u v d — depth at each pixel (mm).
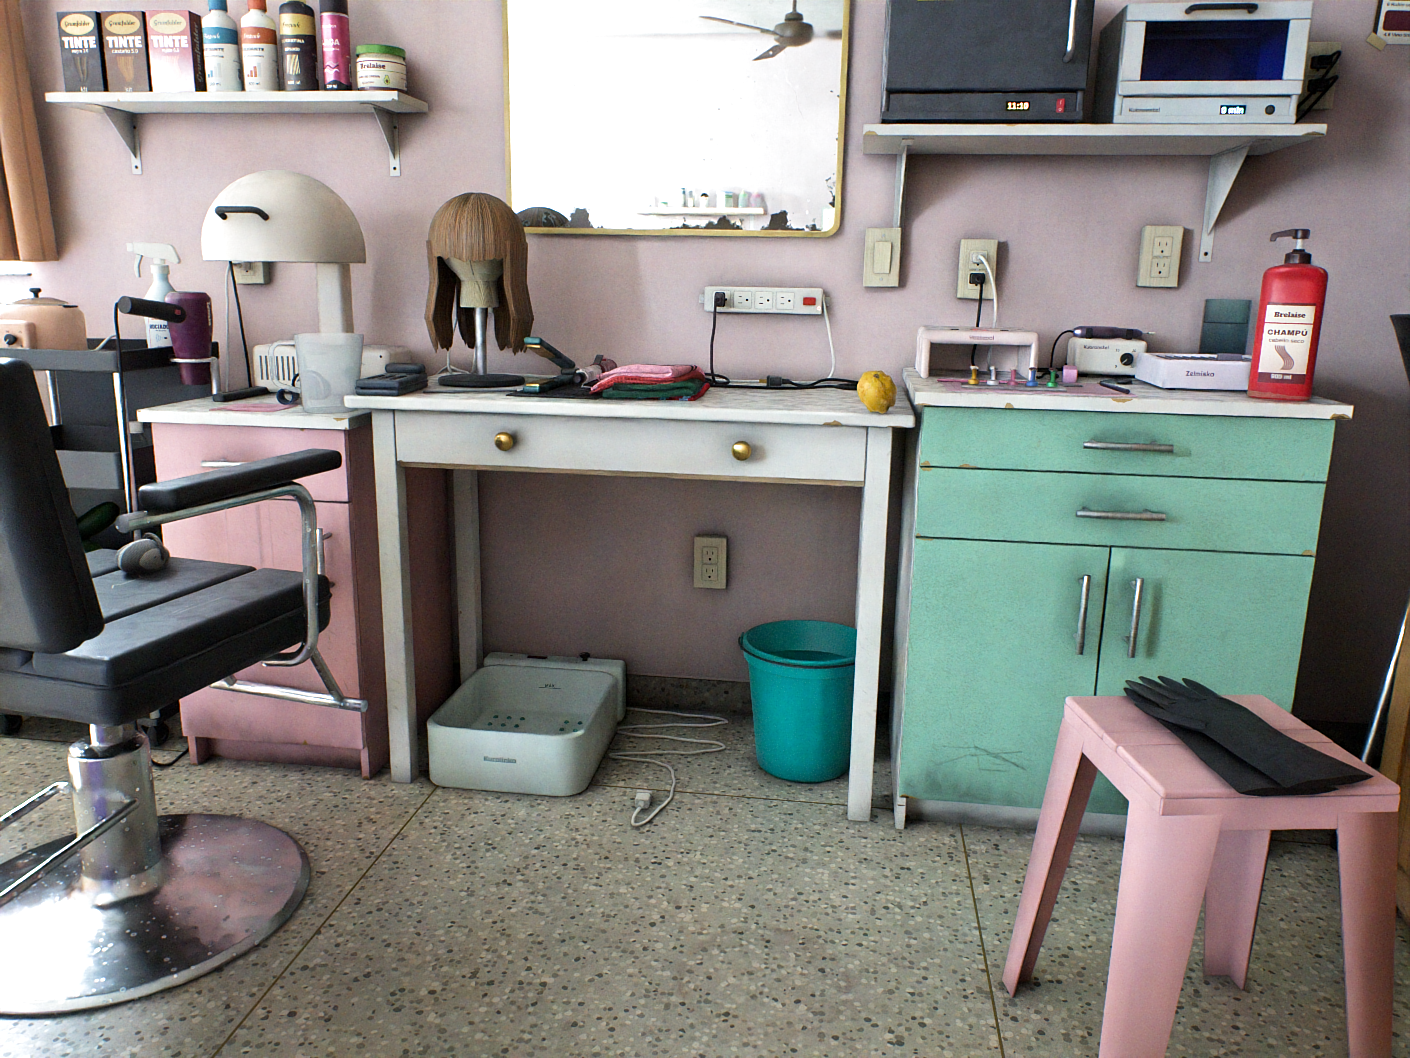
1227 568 1773
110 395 2407
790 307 2240
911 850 1905
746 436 1870
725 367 2318
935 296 2226
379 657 2148
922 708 1900
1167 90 1848
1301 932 1684
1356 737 2305
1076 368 1978
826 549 2378
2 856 1833
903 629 2026
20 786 2079
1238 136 1824
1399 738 1647
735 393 2066
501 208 2050
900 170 2177
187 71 2231
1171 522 1769
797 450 1863
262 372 2256
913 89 1850
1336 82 2038
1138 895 1200
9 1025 1427
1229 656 1805
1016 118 1857
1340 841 1188
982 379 1993
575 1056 1390
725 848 1900
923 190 2183
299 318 2425
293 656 1640
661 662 2492
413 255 2357
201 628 1489
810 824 1989
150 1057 1374
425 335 2394
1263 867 1461
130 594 1615
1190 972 1582
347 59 2195
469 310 2225
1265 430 1717
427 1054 1388
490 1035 1425
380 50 2146
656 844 1909
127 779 1622
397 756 2107
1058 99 1836
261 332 2445
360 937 1629
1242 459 1732
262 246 1940
